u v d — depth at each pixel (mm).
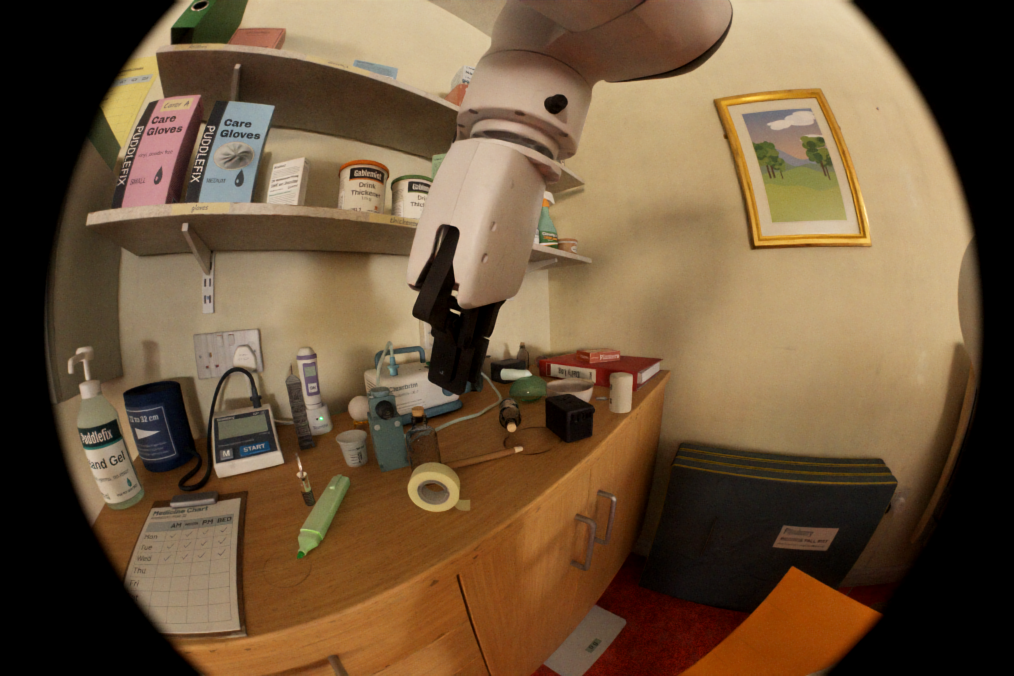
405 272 673
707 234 704
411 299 689
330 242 453
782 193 509
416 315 148
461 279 145
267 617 72
